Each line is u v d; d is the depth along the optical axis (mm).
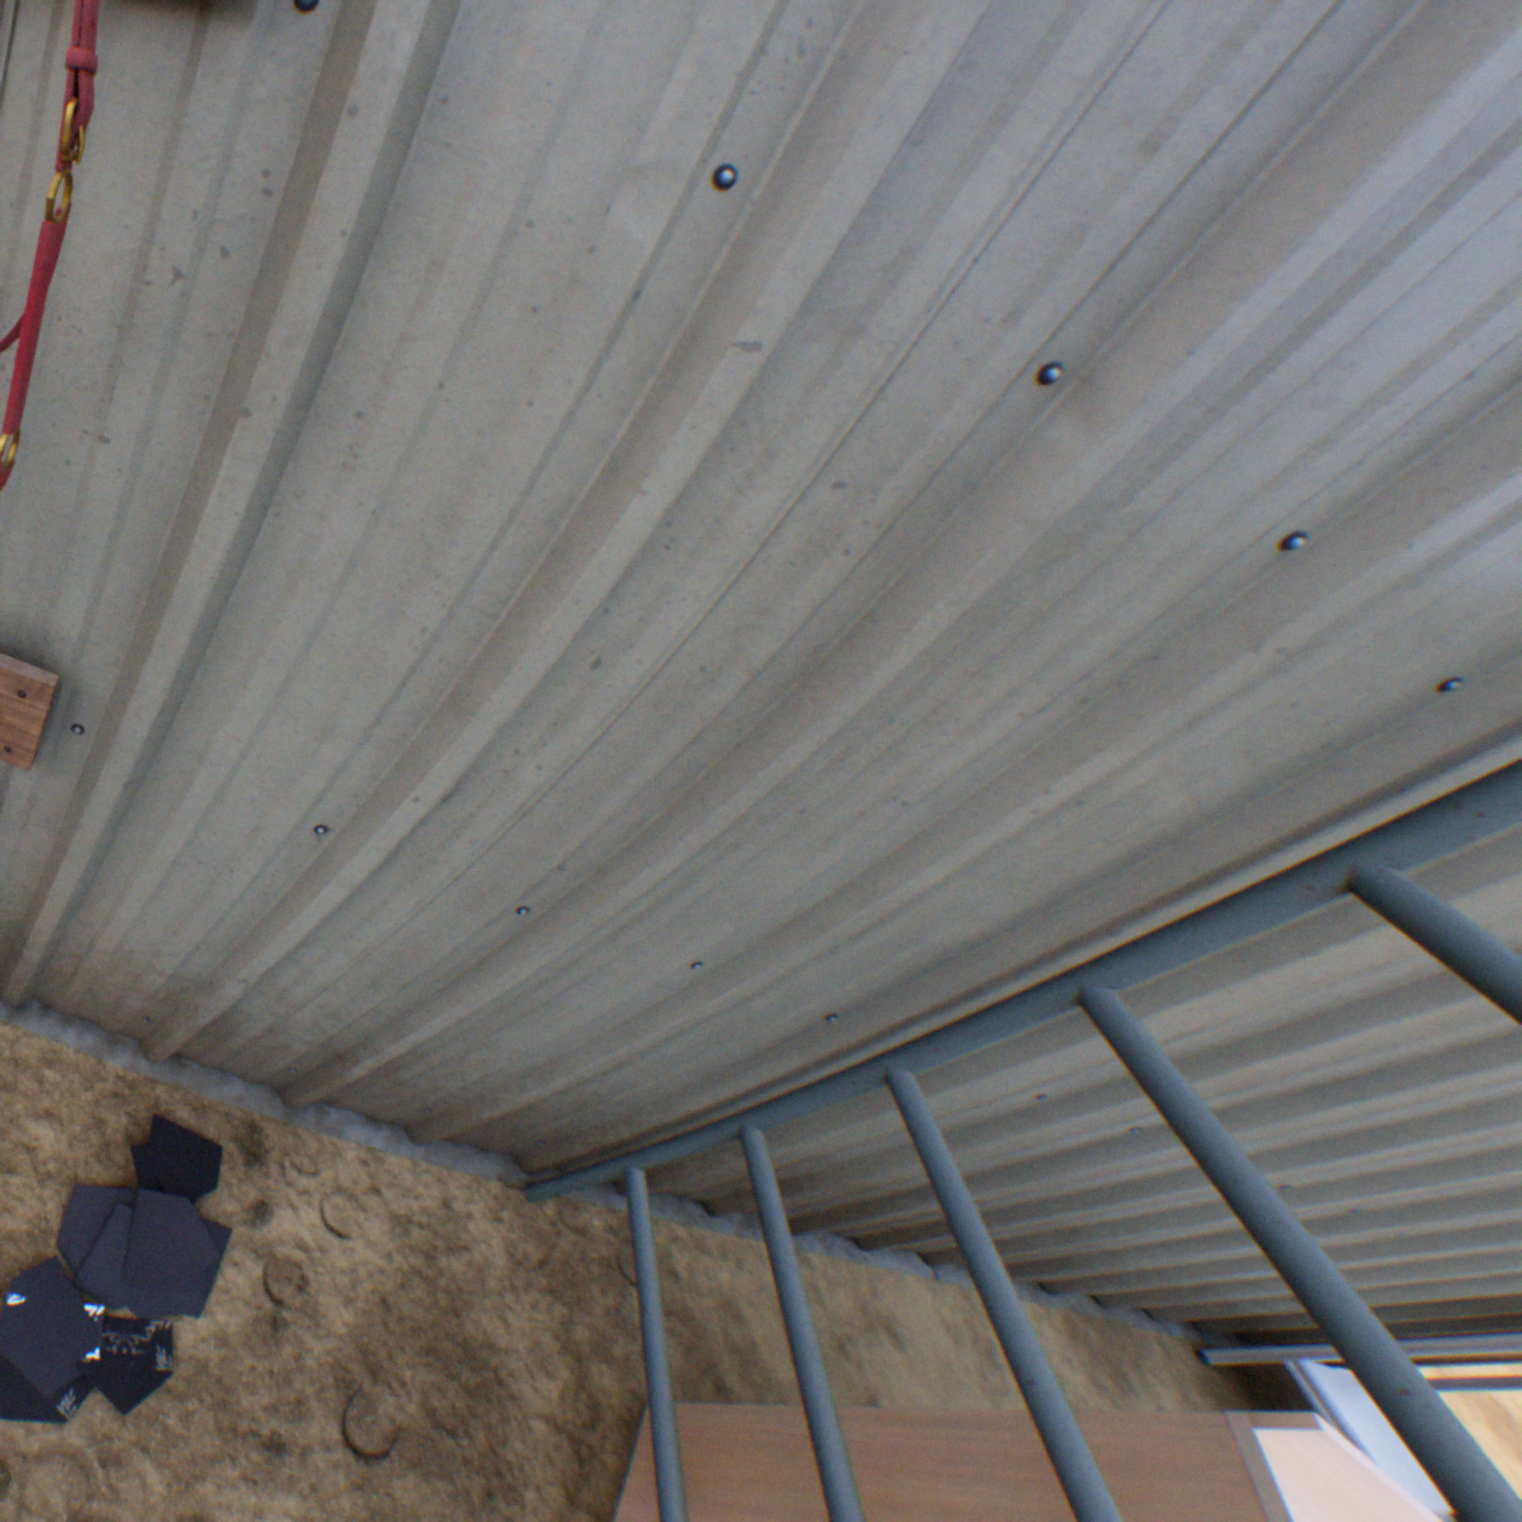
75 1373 782
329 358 457
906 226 237
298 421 488
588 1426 718
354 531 527
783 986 605
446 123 334
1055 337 219
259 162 394
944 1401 649
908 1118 474
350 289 417
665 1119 822
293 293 416
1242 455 182
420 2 278
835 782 449
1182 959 284
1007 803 359
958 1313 769
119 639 686
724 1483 528
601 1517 611
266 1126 1140
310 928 806
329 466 509
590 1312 866
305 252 396
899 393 287
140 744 718
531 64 289
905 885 441
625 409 388
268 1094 1188
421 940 796
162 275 463
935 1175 419
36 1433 727
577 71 281
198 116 385
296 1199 1038
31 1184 1019
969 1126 599
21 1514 640
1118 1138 484
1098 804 325
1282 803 233
